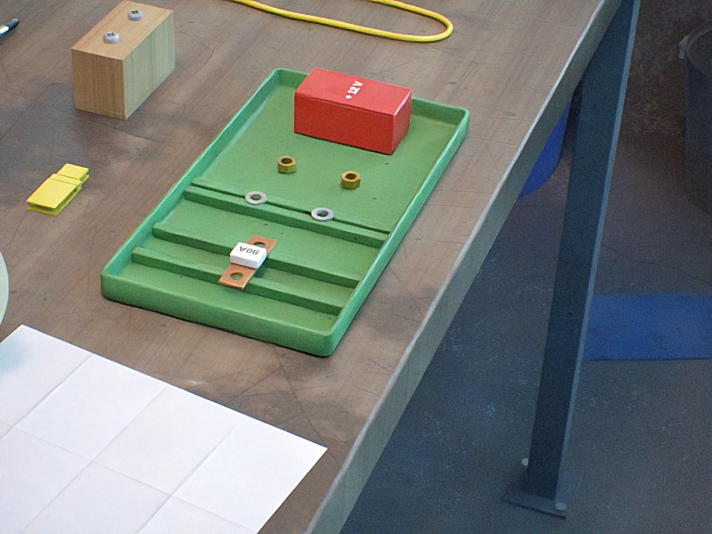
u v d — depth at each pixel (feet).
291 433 2.497
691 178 8.340
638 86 9.124
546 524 6.479
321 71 3.204
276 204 2.952
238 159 3.107
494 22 3.628
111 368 2.604
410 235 2.941
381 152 3.139
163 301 2.701
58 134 3.172
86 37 3.210
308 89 3.145
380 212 2.980
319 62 3.447
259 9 3.629
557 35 3.590
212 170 3.071
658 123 9.055
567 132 8.936
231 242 2.845
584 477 6.709
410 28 3.589
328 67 3.431
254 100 3.227
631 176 8.598
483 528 6.447
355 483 2.522
